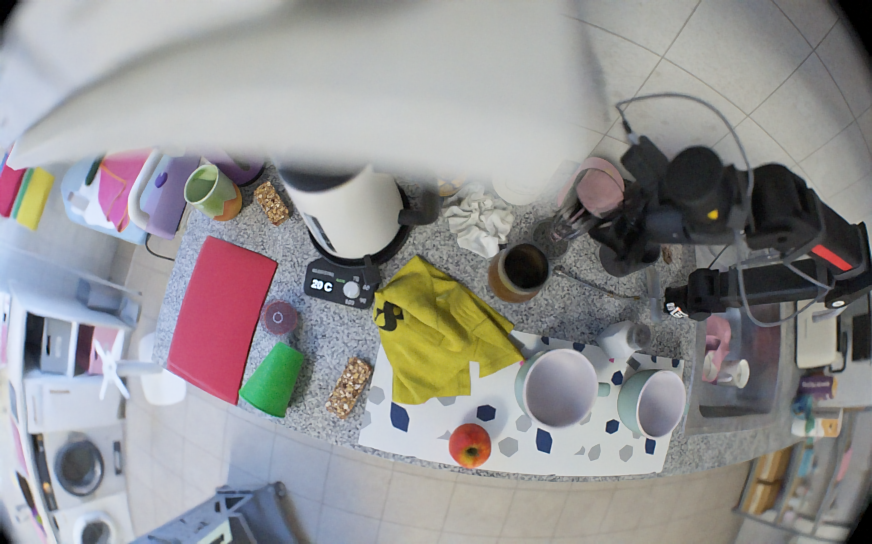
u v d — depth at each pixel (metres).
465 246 0.498
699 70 0.239
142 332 1.326
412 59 0.051
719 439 0.410
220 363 0.449
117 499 0.913
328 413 0.441
